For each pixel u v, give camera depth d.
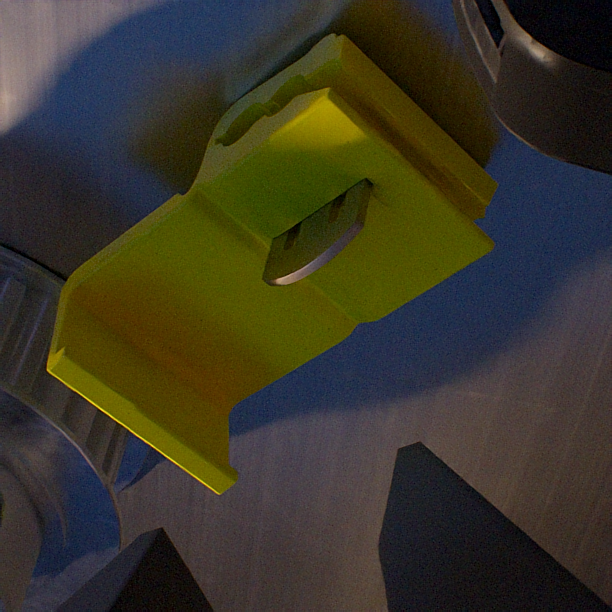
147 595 0.080
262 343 0.137
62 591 0.163
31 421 0.142
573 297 0.145
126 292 0.135
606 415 0.156
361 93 0.120
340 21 0.125
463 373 0.155
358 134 0.117
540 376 0.153
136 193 0.143
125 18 0.128
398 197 0.122
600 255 0.140
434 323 0.150
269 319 0.134
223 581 0.190
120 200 0.144
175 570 0.086
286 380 0.160
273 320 0.134
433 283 0.128
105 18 0.128
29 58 0.132
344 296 0.131
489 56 0.079
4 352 0.147
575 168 0.133
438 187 0.128
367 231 0.125
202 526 0.182
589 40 0.075
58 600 0.165
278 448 0.168
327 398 0.161
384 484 0.170
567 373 0.153
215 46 0.129
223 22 0.127
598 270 0.141
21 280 0.152
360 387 0.159
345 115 0.116
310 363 0.157
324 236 0.119
